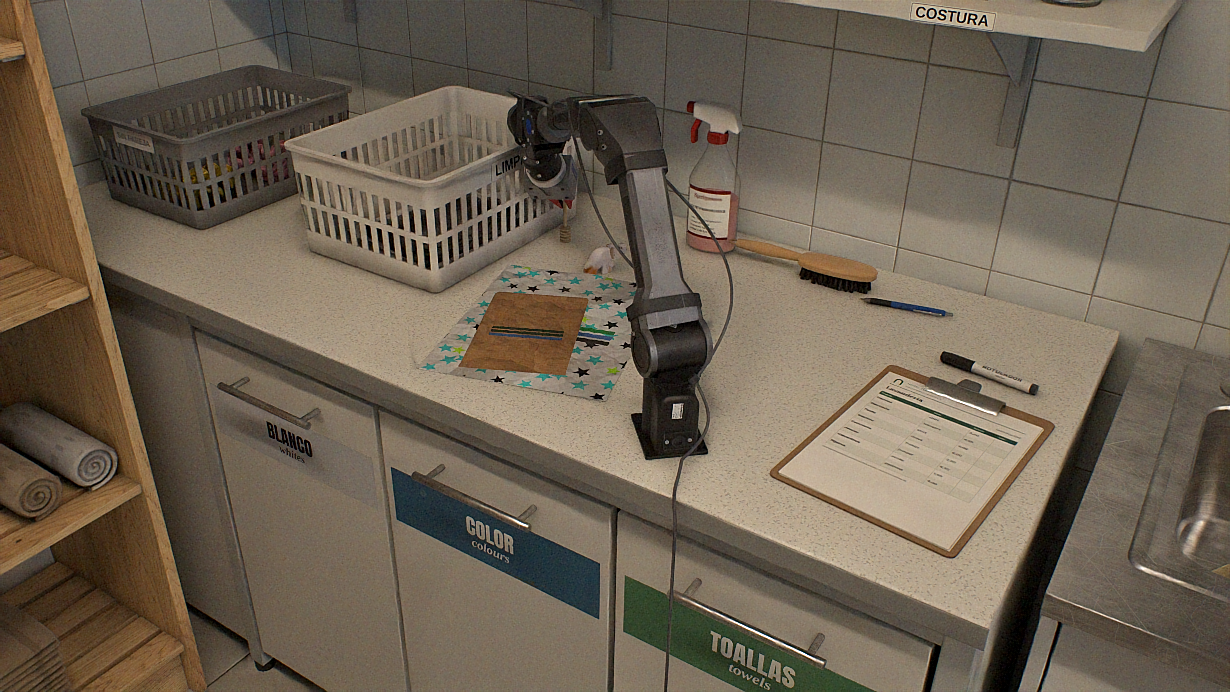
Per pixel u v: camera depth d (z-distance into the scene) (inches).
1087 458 65.20
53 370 68.91
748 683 49.70
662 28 69.39
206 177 74.98
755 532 43.92
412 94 84.83
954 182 62.62
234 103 82.41
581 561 52.96
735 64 67.49
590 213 74.21
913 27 60.17
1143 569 42.02
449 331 58.58
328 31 87.25
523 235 68.55
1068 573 41.85
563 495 51.64
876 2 48.26
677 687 52.90
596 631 54.75
